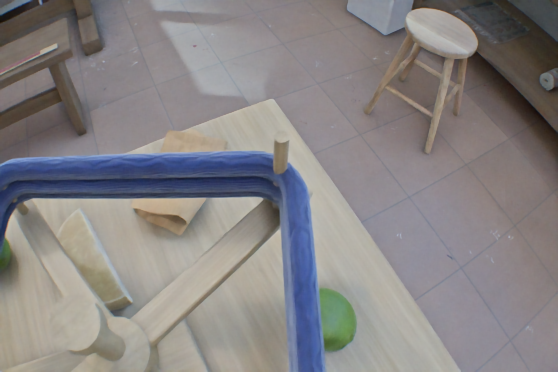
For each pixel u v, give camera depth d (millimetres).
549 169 1554
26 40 1284
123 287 416
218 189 356
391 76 1517
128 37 1983
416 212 1410
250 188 358
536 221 1391
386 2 1906
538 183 1505
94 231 467
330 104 1712
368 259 463
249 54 1897
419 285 1243
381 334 409
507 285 1234
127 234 469
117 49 1921
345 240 477
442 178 1503
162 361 364
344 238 479
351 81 1807
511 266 1277
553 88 1597
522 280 1242
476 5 1973
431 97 1775
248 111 596
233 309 423
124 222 479
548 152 1615
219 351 393
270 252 465
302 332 257
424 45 1293
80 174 333
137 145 1548
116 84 1760
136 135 1578
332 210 502
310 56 1903
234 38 1973
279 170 330
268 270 452
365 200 1435
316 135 1606
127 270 442
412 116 1694
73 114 1471
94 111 1655
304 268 284
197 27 2031
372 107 1656
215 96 1719
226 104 1692
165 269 446
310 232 304
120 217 483
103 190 350
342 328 362
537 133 1684
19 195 350
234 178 353
